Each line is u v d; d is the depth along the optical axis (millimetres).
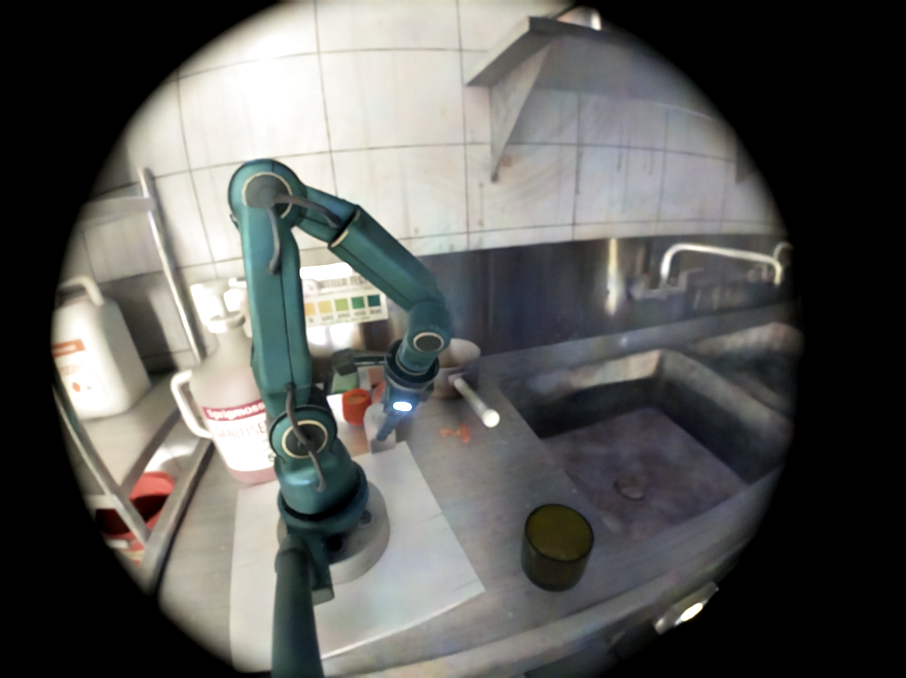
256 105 600
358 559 376
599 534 424
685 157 843
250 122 611
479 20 614
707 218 943
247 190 234
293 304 280
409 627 336
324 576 308
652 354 901
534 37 424
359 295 784
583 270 893
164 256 644
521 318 911
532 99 707
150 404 619
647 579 356
